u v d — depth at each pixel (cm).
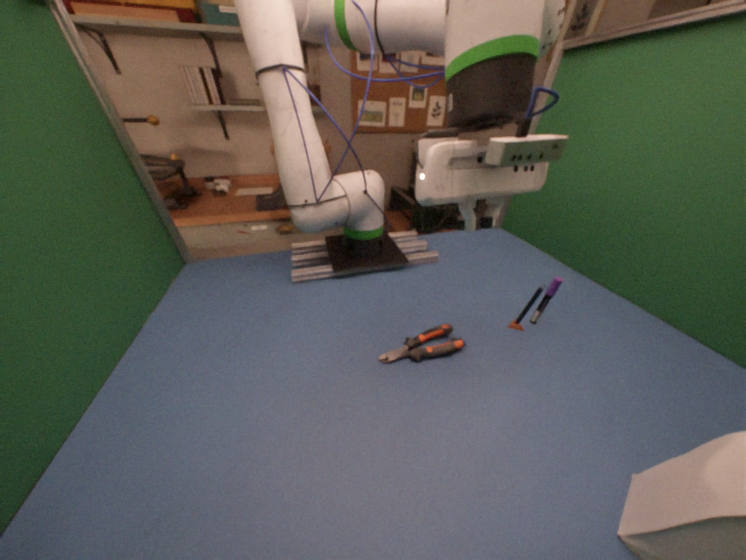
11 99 36.4
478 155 30.1
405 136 171.0
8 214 34.0
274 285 70.4
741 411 41.9
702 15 46.6
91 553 27.4
